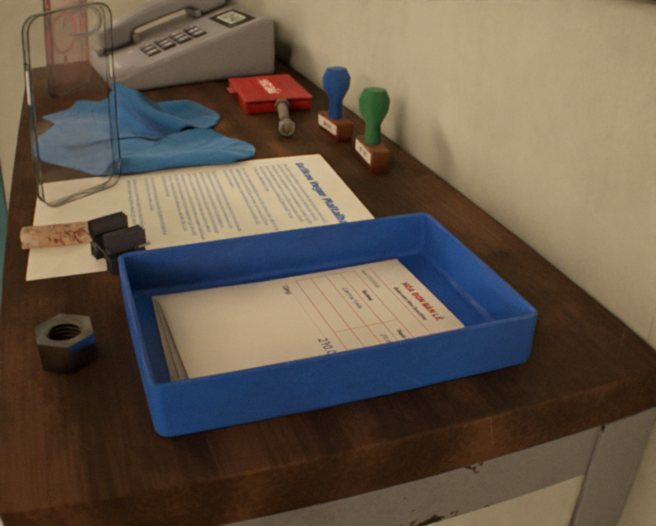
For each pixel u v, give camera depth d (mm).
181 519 309
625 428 390
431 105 612
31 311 417
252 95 771
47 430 326
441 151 609
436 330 395
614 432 387
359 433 333
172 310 408
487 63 519
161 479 303
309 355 373
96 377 364
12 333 396
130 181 595
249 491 314
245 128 717
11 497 285
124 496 294
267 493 318
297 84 812
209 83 875
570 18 419
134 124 706
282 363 328
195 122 722
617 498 422
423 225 474
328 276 445
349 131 680
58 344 360
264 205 553
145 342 386
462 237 512
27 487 292
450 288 441
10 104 1202
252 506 319
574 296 443
